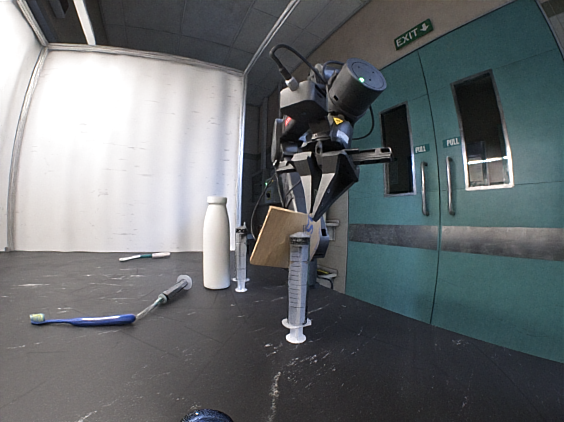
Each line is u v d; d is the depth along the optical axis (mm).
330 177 241
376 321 262
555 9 311
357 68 221
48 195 594
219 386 145
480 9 618
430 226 1058
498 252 721
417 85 1069
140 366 153
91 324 200
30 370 101
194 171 881
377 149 229
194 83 863
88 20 474
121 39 1599
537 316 524
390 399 123
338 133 257
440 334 204
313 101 204
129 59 709
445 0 768
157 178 806
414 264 1139
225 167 946
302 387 148
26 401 73
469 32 711
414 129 1129
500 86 651
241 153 940
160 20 1477
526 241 608
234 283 449
